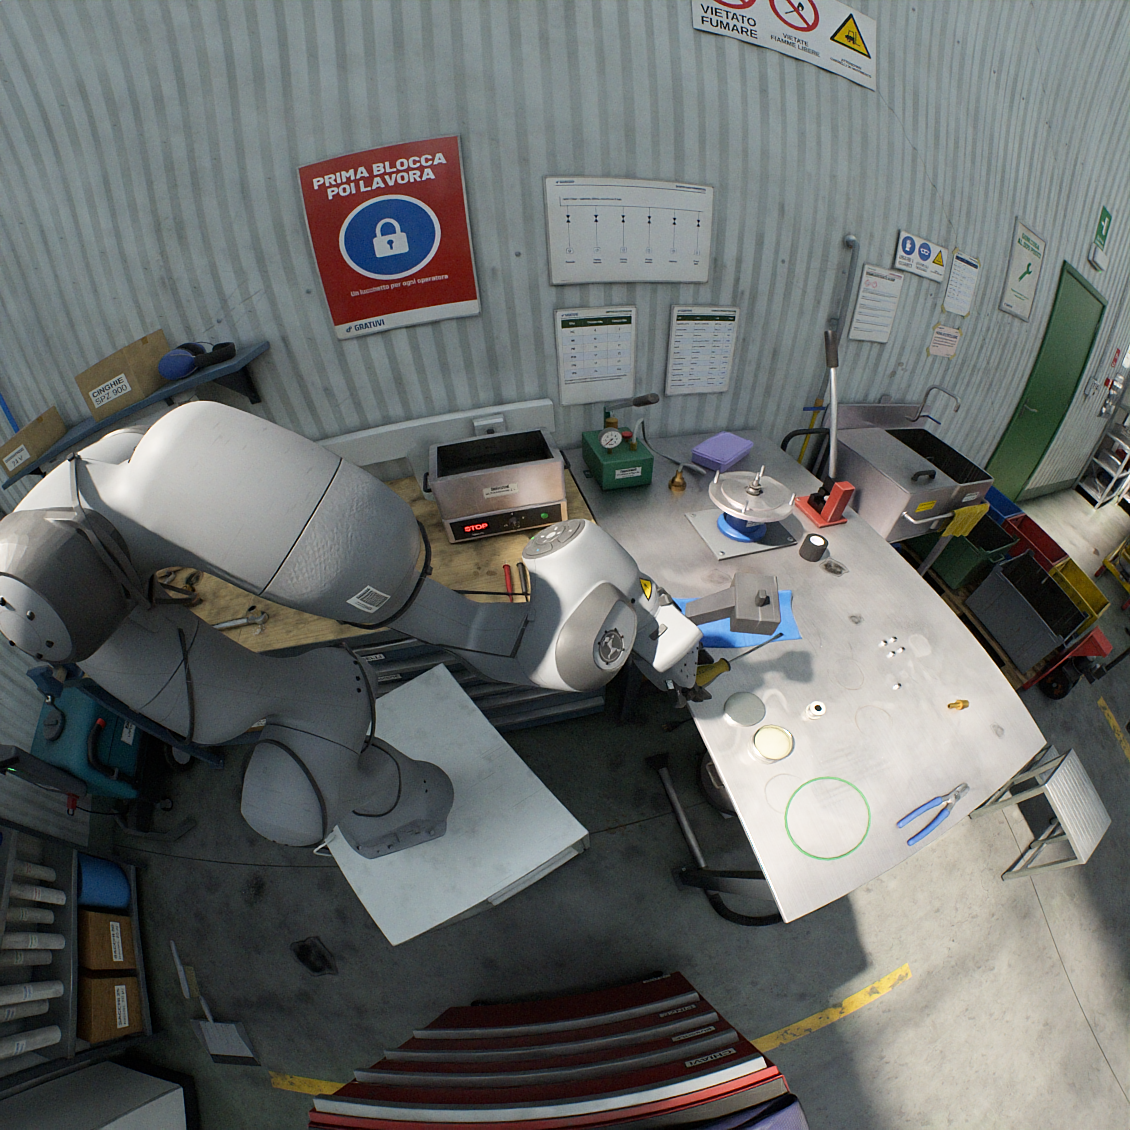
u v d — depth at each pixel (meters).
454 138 0.547
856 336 1.144
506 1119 0.149
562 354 1.048
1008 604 1.355
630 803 1.282
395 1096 0.182
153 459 0.148
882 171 0.652
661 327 1.049
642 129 0.590
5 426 0.538
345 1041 0.544
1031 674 1.277
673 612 0.440
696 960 0.852
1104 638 1.011
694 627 0.421
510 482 0.882
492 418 1.081
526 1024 0.497
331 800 0.338
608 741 1.457
